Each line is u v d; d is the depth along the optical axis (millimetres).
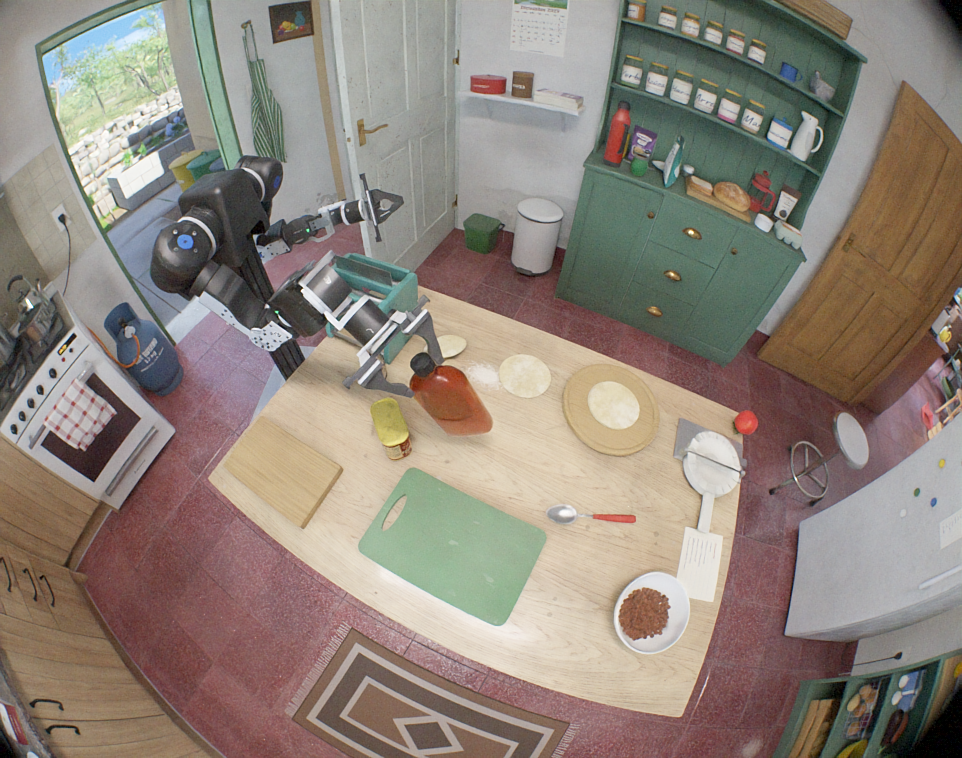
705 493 629
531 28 1350
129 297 1461
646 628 471
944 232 561
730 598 1061
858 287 1180
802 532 1121
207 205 516
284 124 1953
